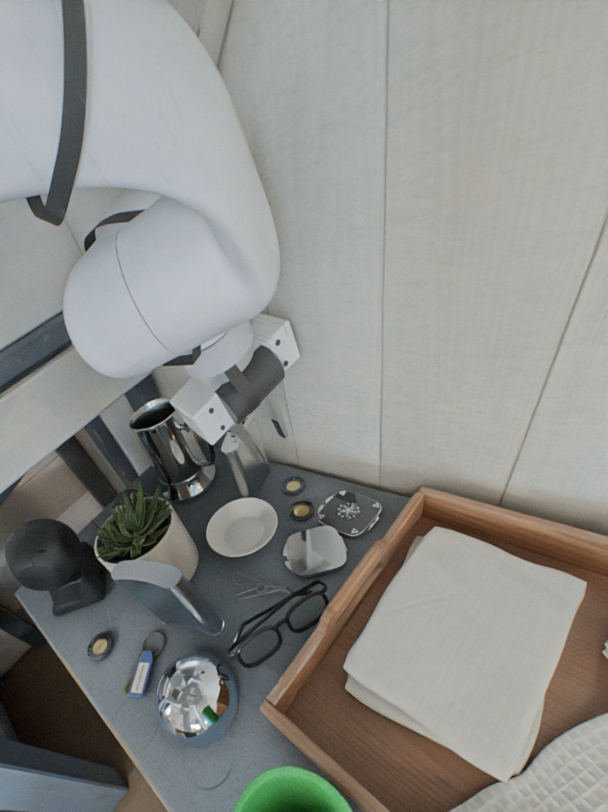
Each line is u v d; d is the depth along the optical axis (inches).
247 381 12.82
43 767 31.22
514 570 12.49
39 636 59.69
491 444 13.89
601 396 10.72
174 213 6.82
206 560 19.83
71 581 19.20
